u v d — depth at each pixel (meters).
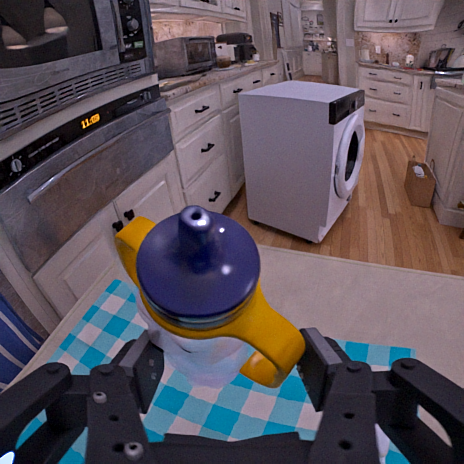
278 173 1.445
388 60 2.899
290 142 1.298
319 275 0.461
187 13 1.406
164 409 0.295
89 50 0.594
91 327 0.409
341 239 1.595
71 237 0.698
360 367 0.070
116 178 0.808
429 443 0.057
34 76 0.458
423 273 0.420
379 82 2.783
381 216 1.729
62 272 0.679
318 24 7.607
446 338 0.307
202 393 0.314
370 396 0.050
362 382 0.064
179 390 0.319
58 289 0.654
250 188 1.633
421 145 2.787
